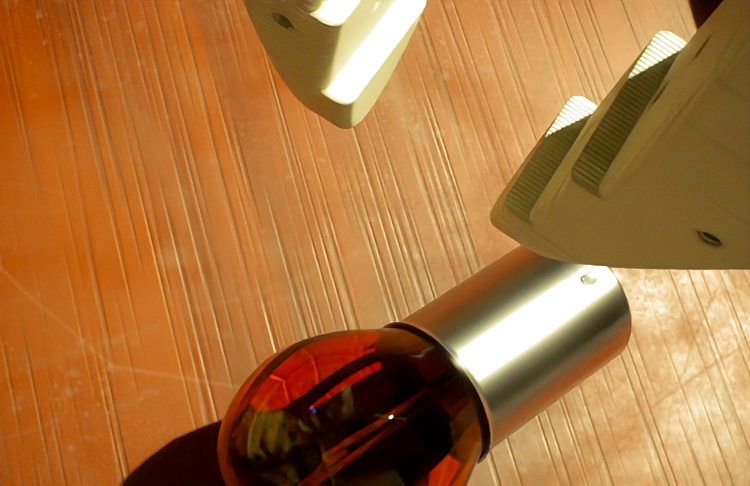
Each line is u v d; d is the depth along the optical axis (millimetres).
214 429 130
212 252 137
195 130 142
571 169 81
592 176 81
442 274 143
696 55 76
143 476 127
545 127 153
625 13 162
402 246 143
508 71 155
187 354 132
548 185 90
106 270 134
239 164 142
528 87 155
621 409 141
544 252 94
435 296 141
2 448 125
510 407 121
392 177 146
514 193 91
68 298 132
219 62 146
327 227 142
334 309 138
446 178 147
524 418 124
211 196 140
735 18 70
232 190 141
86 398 128
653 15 163
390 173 146
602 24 161
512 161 150
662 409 142
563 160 92
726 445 142
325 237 141
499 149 150
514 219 91
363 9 85
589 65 158
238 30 149
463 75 153
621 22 162
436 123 150
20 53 141
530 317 123
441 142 149
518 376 121
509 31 157
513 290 125
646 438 141
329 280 139
